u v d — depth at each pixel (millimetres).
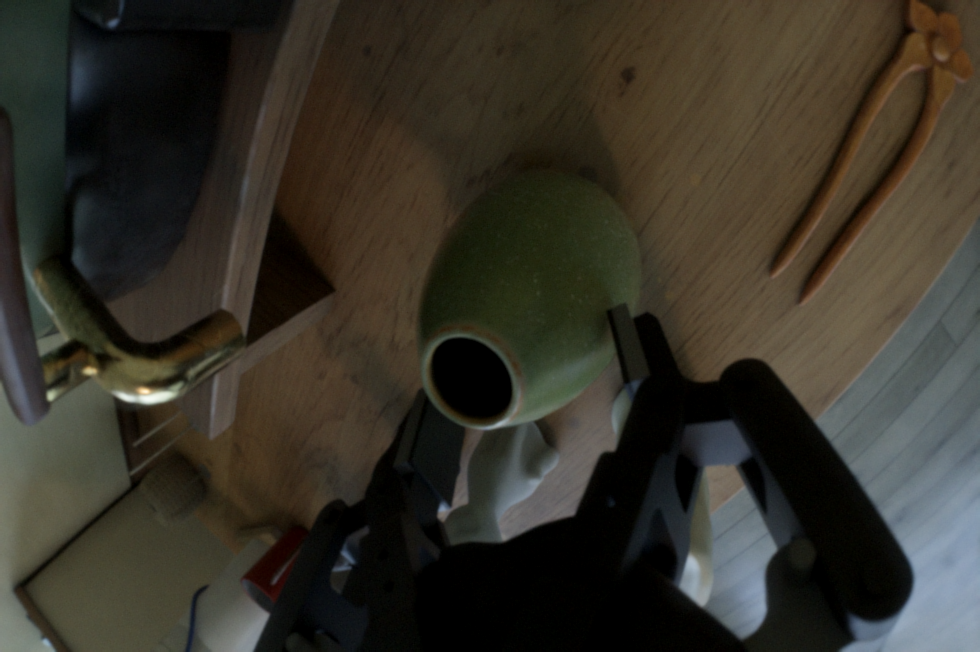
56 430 390
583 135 199
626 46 174
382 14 206
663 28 164
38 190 69
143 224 111
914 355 747
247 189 126
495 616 73
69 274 84
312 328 315
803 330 192
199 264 146
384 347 296
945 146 124
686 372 226
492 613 73
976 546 780
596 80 186
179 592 537
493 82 203
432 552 103
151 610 493
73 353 75
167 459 492
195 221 138
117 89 76
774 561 58
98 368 79
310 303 271
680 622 55
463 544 92
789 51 145
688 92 172
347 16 212
